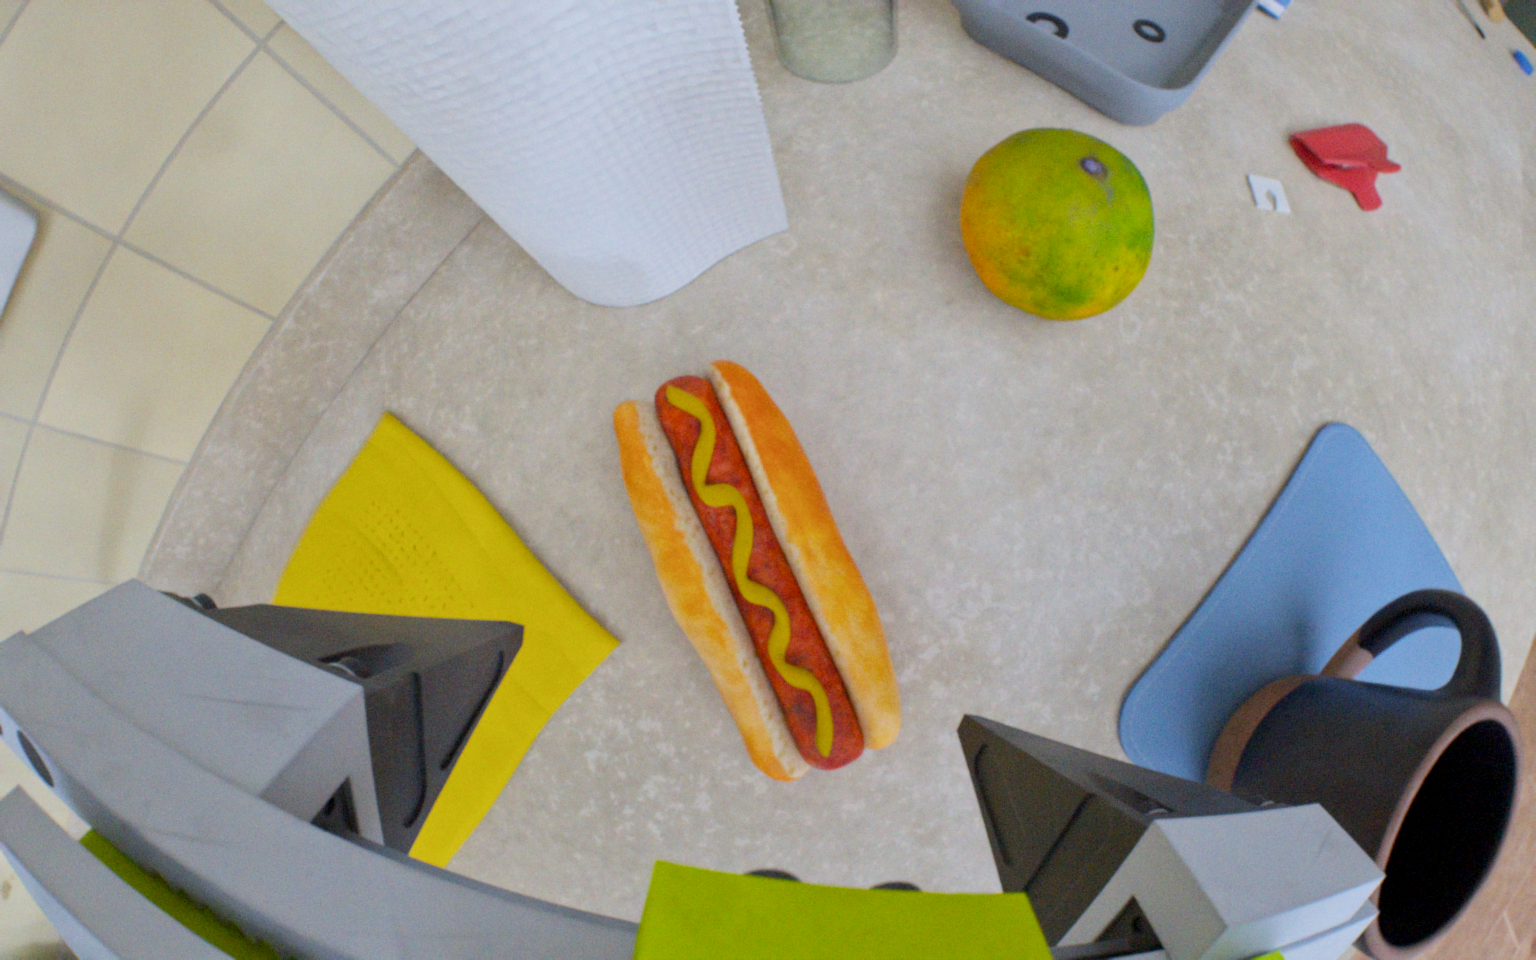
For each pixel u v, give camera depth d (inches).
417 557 10.46
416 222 10.63
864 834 8.26
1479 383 6.90
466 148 6.13
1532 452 6.18
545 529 10.20
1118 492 8.50
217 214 7.28
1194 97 9.38
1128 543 8.33
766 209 9.44
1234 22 8.49
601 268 9.22
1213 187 8.99
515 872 9.12
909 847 8.09
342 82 7.55
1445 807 3.61
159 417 8.45
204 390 9.10
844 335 9.83
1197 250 8.87
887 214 10.11
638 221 8.36
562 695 9.35
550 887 8.95
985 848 7.85
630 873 8.78
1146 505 8.37
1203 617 7.70
